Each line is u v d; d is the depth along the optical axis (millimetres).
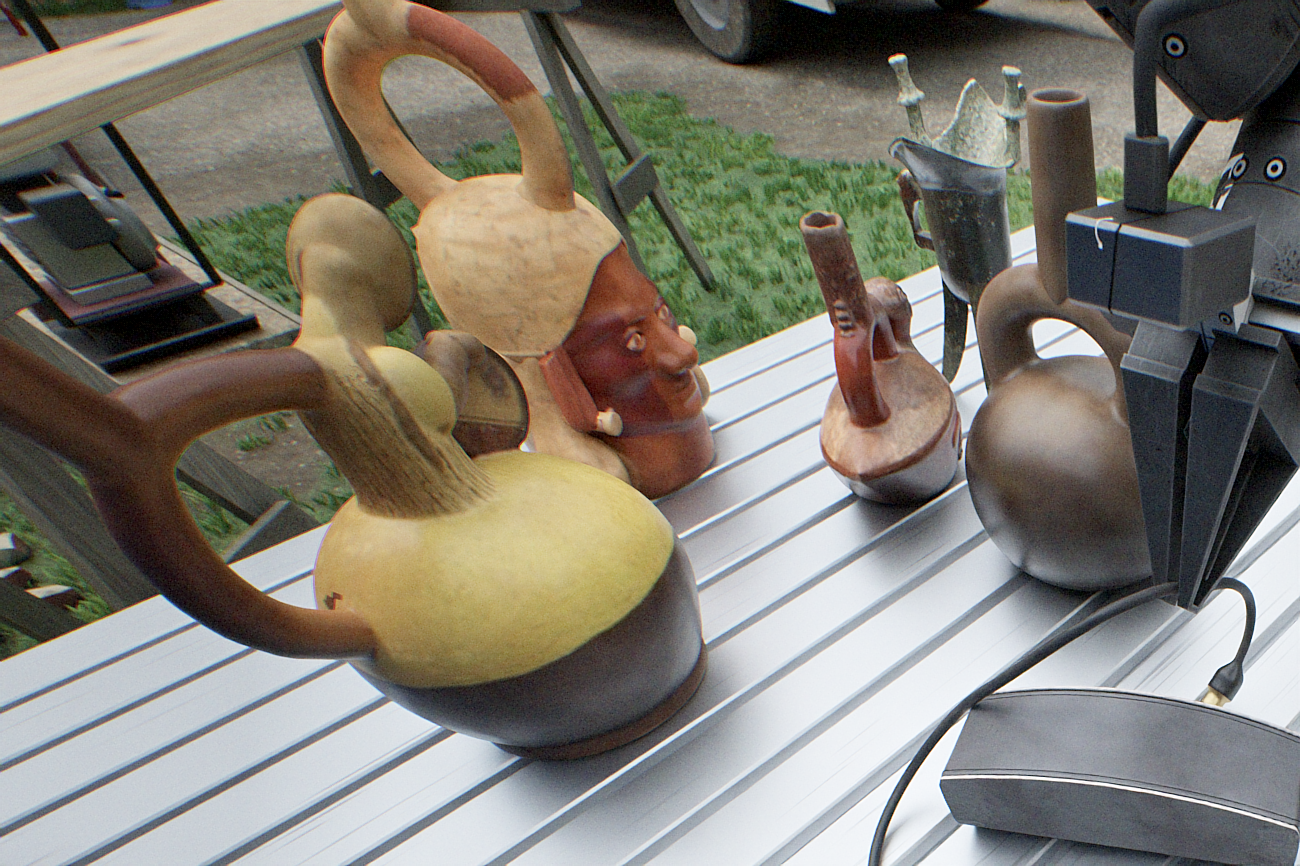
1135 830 373
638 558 400
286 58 4488
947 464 571
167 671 475
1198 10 218
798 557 547
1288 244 291
